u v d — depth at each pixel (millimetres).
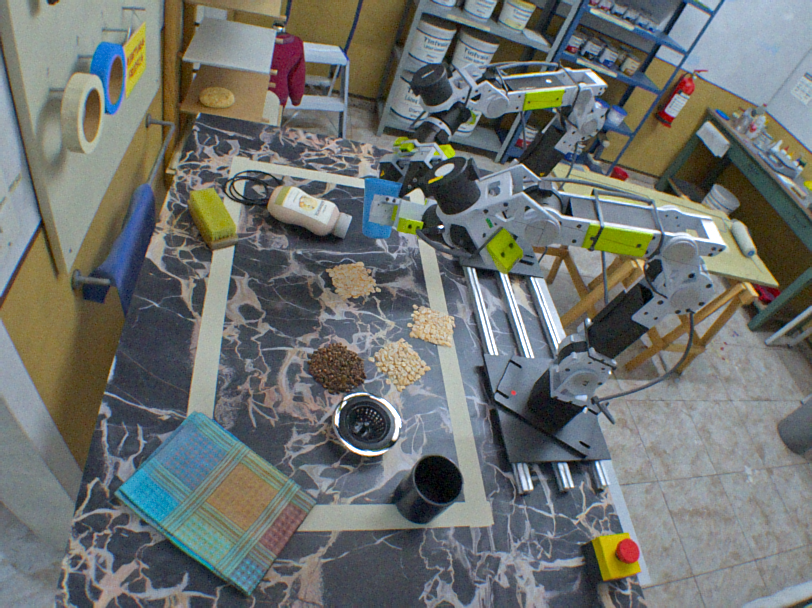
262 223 1038
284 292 936
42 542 1207
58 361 821
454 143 3501
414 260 1120
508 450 838
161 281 856
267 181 1134
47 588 1141
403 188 833
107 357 1150
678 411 2438
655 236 592
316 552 652
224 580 589
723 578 1852
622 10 2757
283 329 880
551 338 1077
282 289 939
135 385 717
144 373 734
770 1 3044
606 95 3557
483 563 717
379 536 696
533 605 695
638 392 2430
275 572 617
